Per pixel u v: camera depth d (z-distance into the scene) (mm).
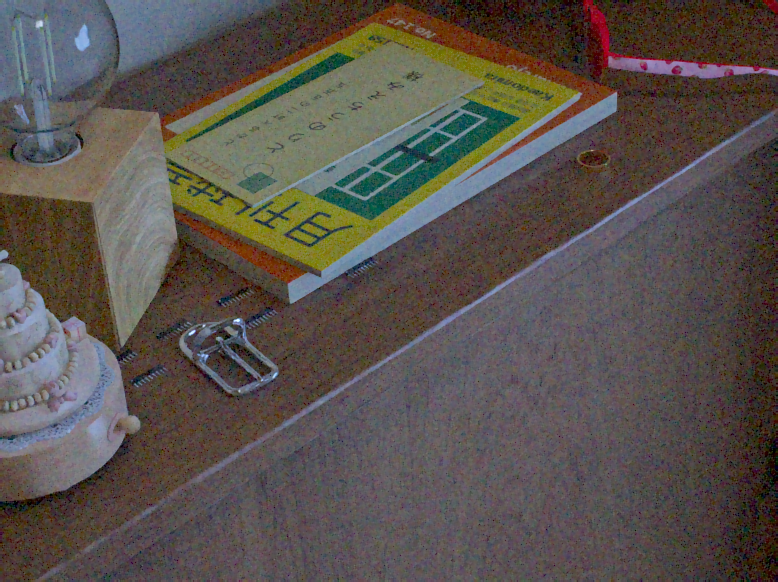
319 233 1001
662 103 1149
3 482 832
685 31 1234
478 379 1080
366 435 1018
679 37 1227
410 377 1026
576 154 1101
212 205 1034
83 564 825
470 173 1055
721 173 1195
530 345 1108
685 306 1237
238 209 1028
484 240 1024
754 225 1262
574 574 1284
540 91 1127
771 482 1494
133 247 954
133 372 937
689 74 1123
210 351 937
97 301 934
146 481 861
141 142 949
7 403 831
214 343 955
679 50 1211
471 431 1099
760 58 1193
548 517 1219
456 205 1057
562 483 1213
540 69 1165
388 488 1058
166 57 1263
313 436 915
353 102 1125
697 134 1112
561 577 1271
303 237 998
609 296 1154
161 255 998
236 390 911
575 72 1193
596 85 1142
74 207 898
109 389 861
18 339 824
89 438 842
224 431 890
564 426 1182
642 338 1211
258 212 1024
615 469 1262
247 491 922
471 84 1136
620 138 1114
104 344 953
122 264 941
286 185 1043
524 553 1215
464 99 1123
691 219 1191
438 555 1133
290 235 1001
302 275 978
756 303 1317
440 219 1046
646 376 1238
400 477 1062
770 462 1479
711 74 1122
